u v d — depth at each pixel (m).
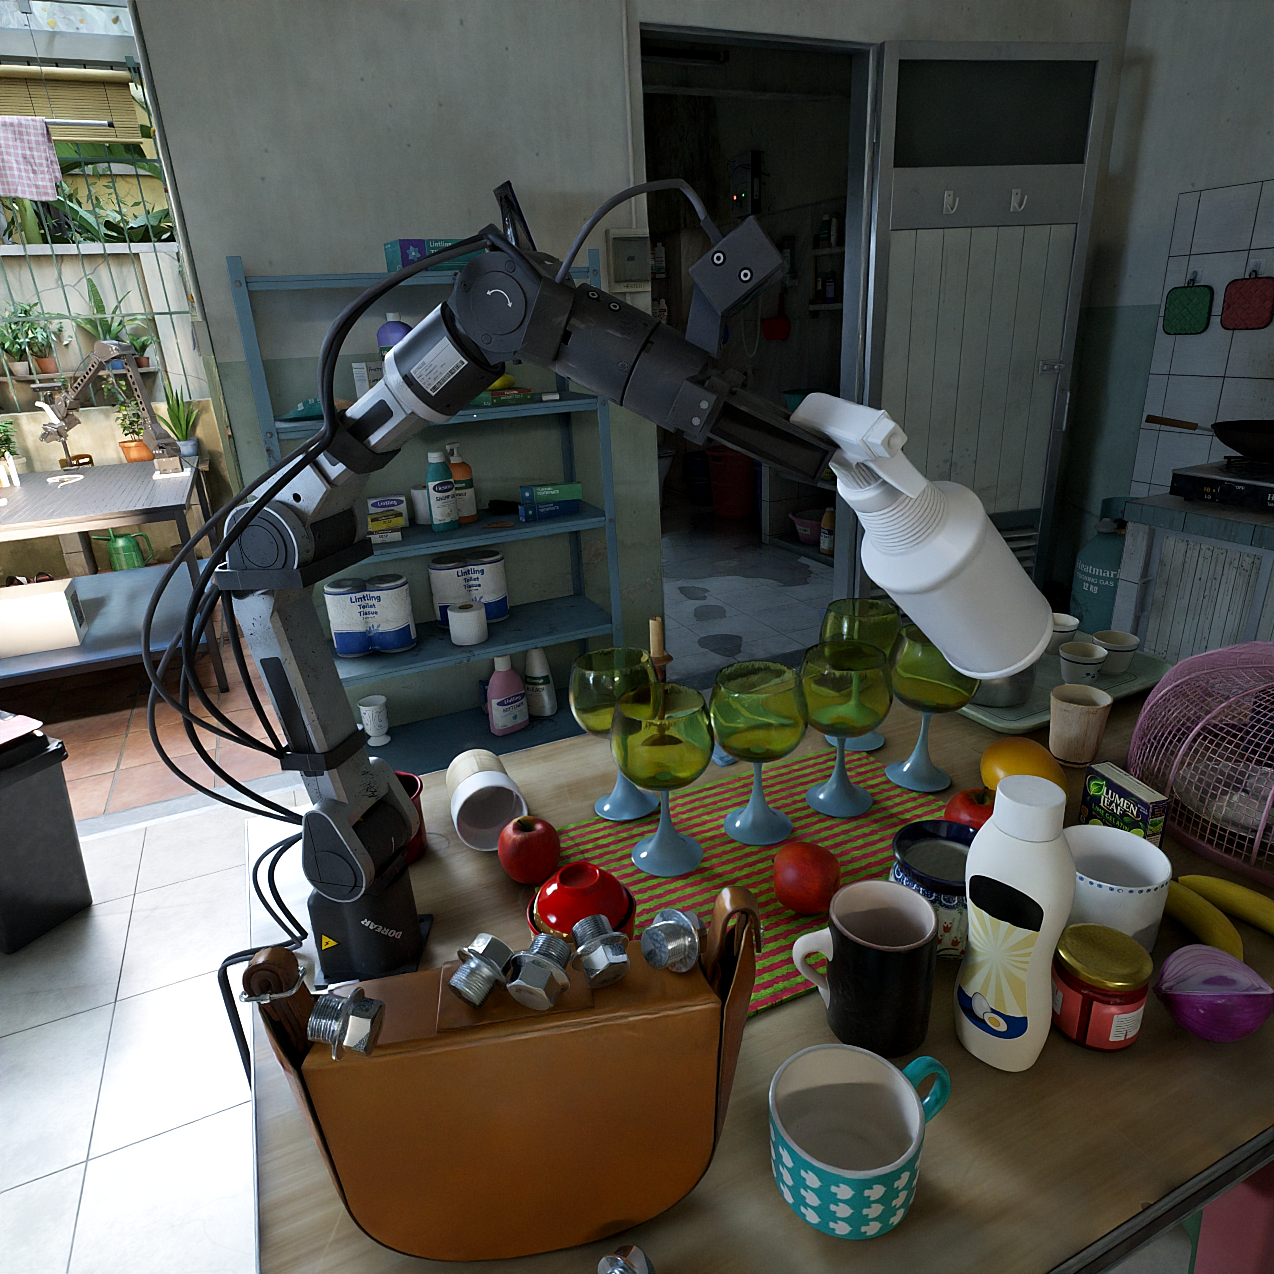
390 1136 0.469
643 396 0.513
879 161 2.665
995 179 2.764
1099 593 3.057
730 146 5.300
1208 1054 0.639
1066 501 3.562
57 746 1.925
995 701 1.181
